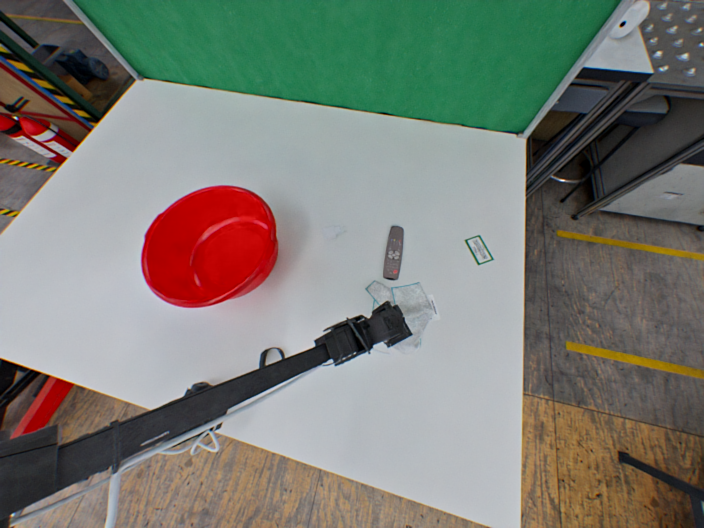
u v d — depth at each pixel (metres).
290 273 0.734
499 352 0.633
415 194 0.823
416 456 0.558
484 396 0.598
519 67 0.712
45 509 0.264
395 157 0.885
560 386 1.237
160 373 0.643
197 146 0.940
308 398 0.610
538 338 1.324
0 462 0.152
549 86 0.739
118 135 0.977
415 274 0.719
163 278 0.634
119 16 0.873
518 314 0.667
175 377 0.638
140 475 1.162
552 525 1.046
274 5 0.722
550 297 1.403
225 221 0.802
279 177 0.870
